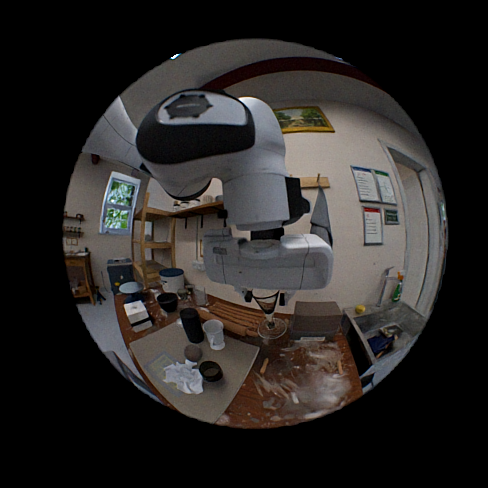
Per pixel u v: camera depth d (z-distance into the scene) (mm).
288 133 614
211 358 211
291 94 516
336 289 479
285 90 475
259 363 225
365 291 396
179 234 966
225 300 723
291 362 214
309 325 328
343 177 484
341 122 435
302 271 124
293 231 594
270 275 136
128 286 366
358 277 430
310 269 121
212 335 260
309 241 116
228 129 52
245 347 293
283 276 132
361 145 398
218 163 81
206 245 153
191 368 137
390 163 287
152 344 156
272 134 83
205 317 458
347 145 449
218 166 86
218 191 798
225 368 177
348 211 478
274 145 89
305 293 545
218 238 159
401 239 292
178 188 99
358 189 439
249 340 357
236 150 71
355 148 425
